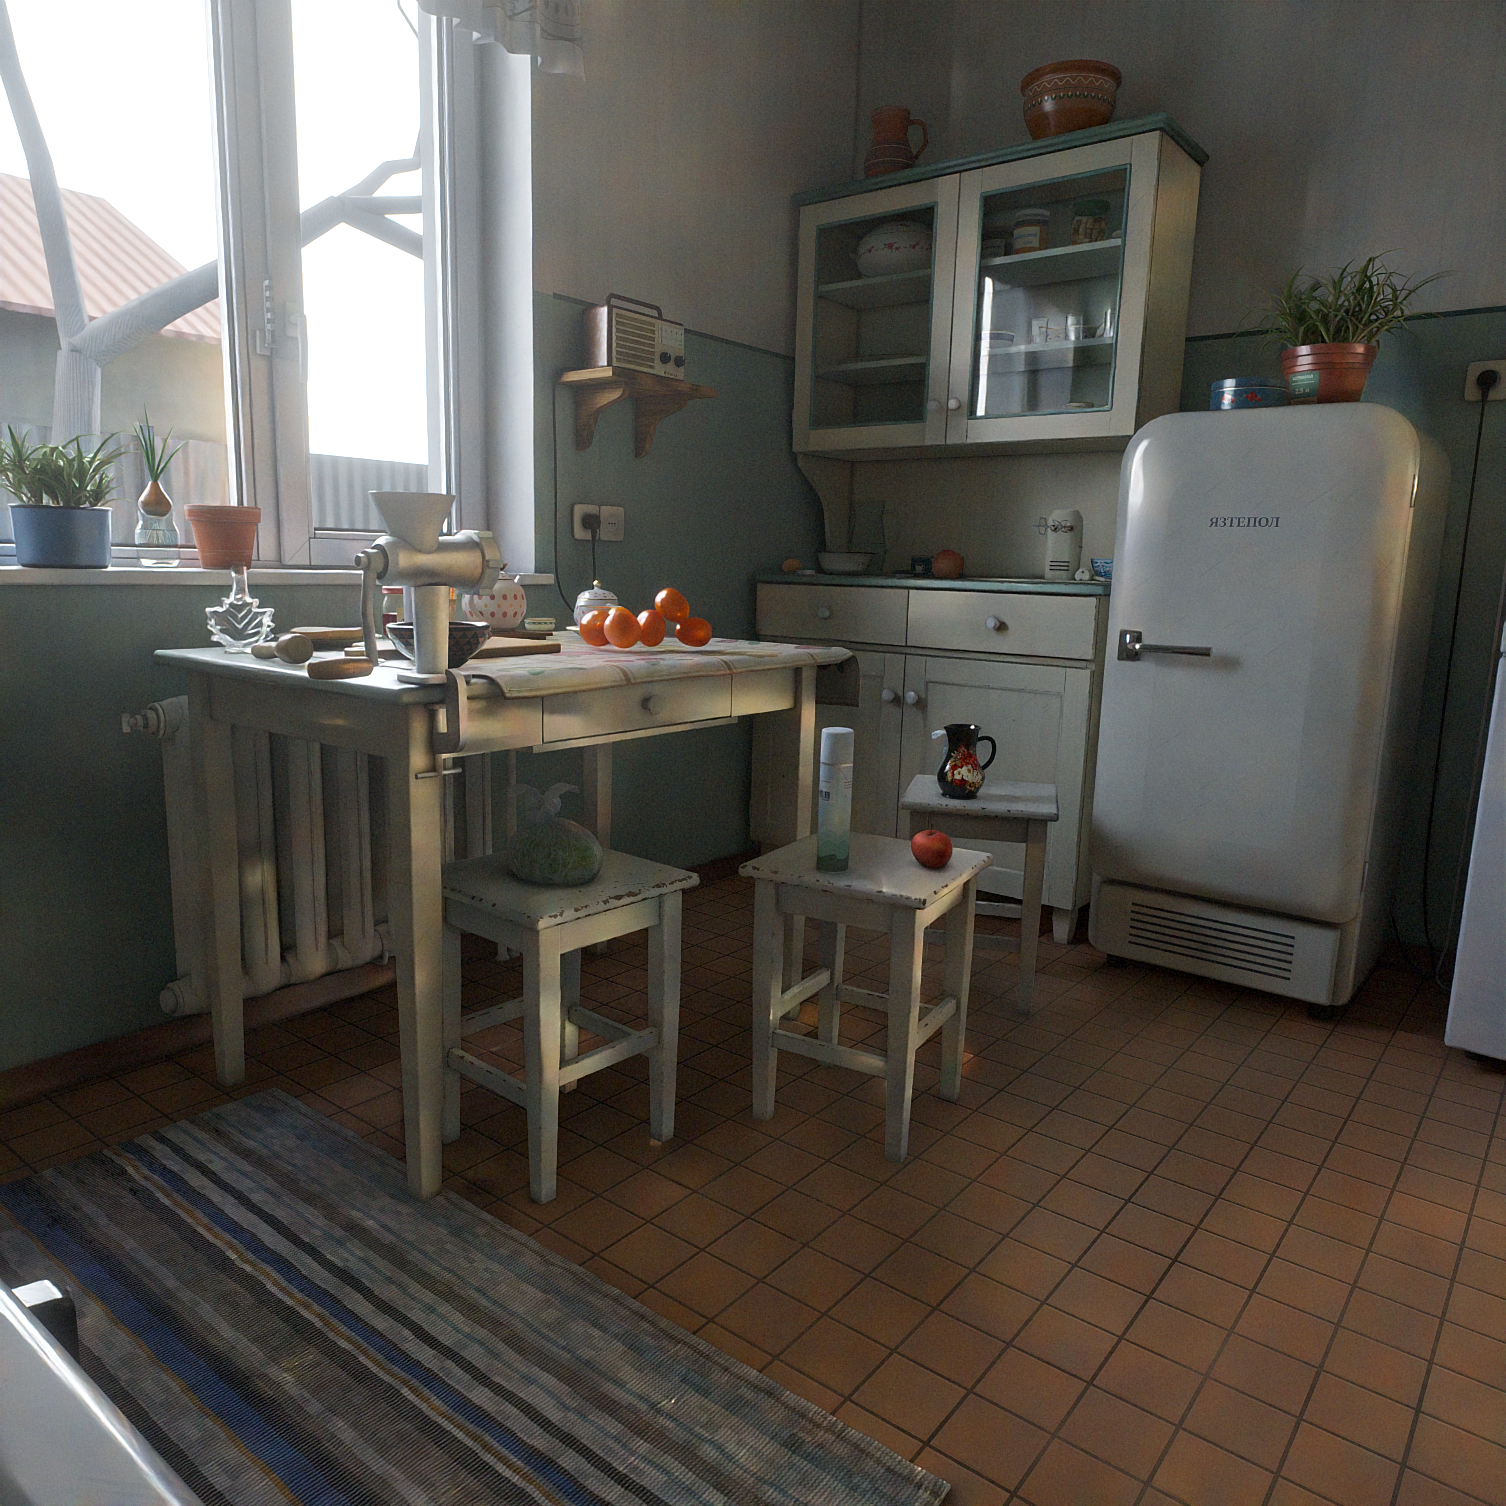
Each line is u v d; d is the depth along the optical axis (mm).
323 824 2123
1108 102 2666
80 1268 1414
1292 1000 2434
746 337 3058
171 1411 1184
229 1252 1454
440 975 1540
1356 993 2485
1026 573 3123
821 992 2033
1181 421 2286
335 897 2213
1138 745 2405
